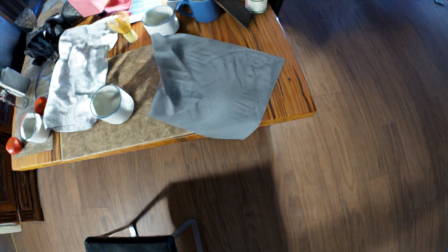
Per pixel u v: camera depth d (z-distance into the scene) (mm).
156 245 698
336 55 1346
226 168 1215
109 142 501
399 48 1337
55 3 703
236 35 552
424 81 1254
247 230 1118
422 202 1043
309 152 1203
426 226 988
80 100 490
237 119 491
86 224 1172
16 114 558
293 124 1250
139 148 524
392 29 1387
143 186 1219
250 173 1199
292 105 493
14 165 510
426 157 1118
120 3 619
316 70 1326
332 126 1229
